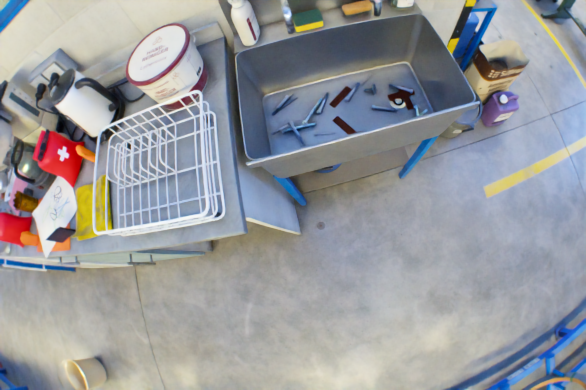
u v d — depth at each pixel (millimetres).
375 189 1422
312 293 1229
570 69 1641
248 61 778
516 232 1227
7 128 414
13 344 844
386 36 820
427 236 1293
